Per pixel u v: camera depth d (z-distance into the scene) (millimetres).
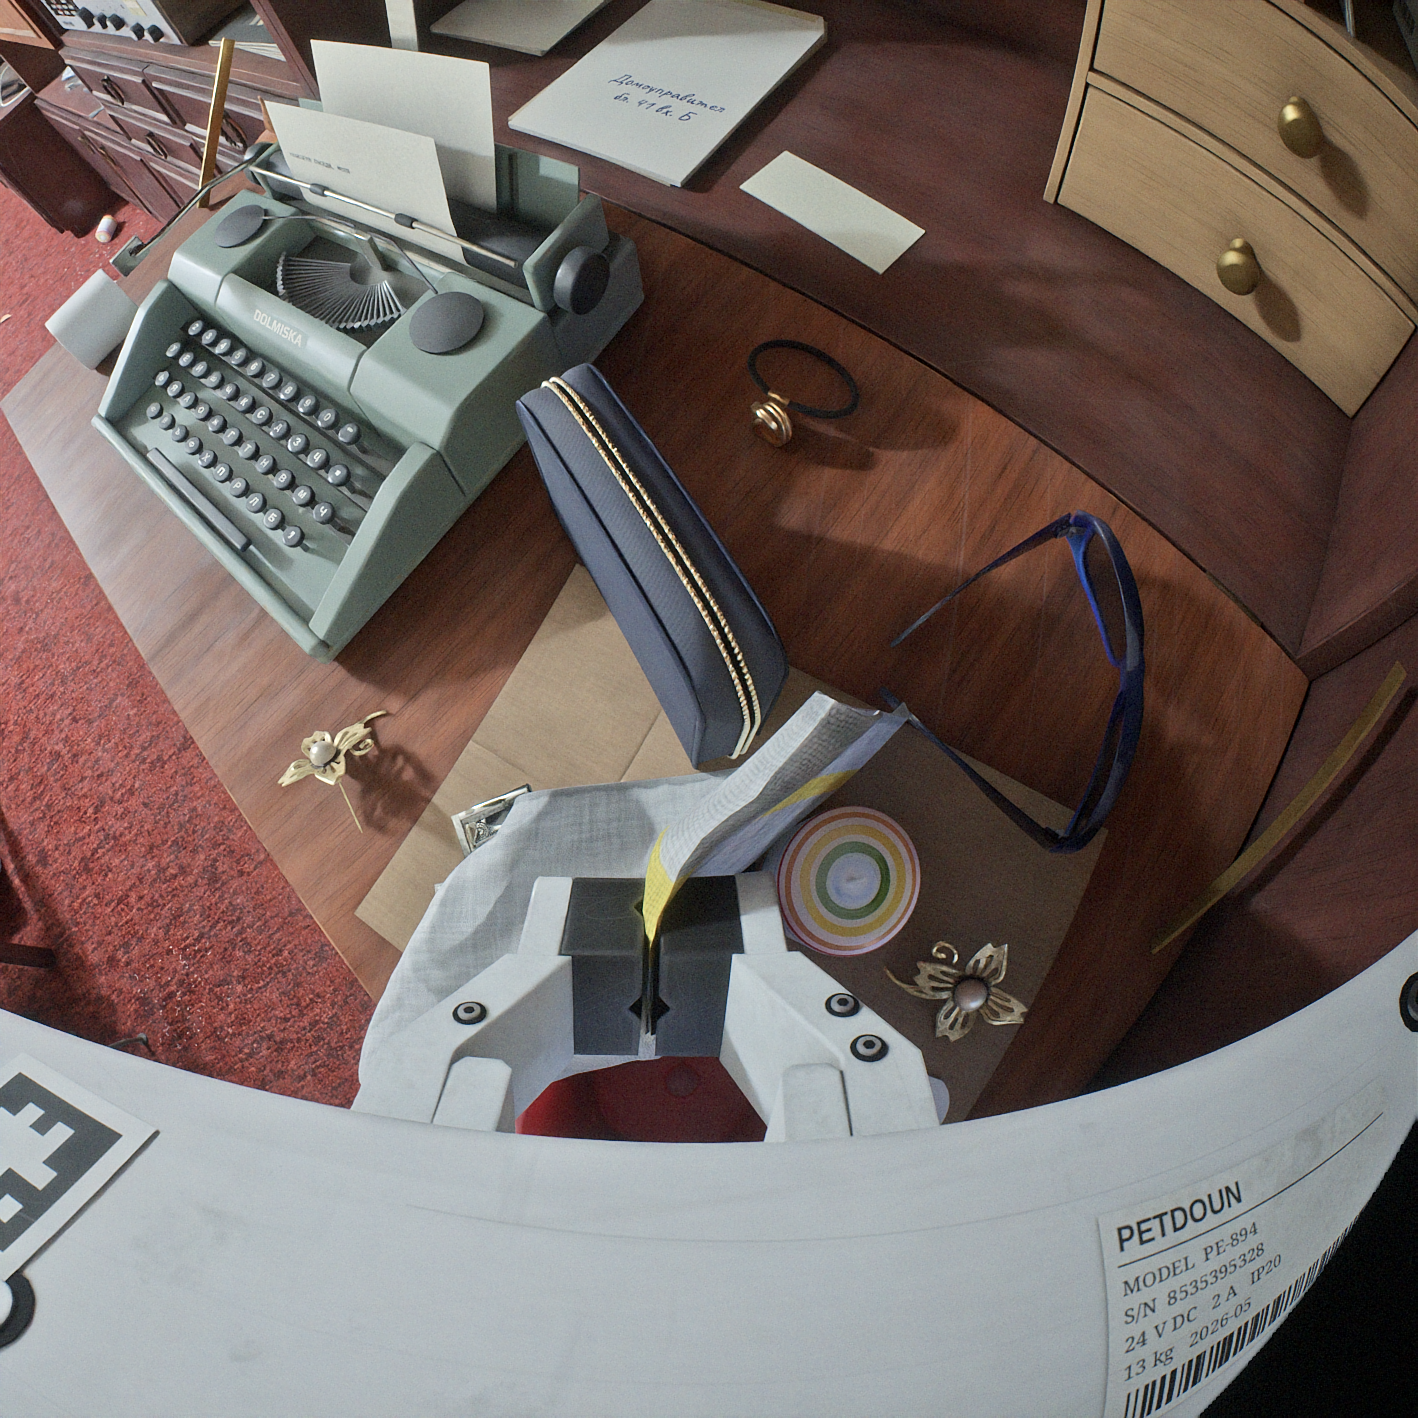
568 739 339
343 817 377
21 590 1737
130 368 550
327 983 1046
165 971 1166
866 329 353
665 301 418
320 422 424
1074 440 269
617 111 490
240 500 479
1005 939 208
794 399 357
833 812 213
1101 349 273
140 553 522
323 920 357
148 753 1375
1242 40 123
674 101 470
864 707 280
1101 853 200
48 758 1480
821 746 70
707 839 74
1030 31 340
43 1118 52
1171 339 249
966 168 350
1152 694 210
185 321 557
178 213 485
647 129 470
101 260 2242
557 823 304
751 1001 63
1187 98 178
